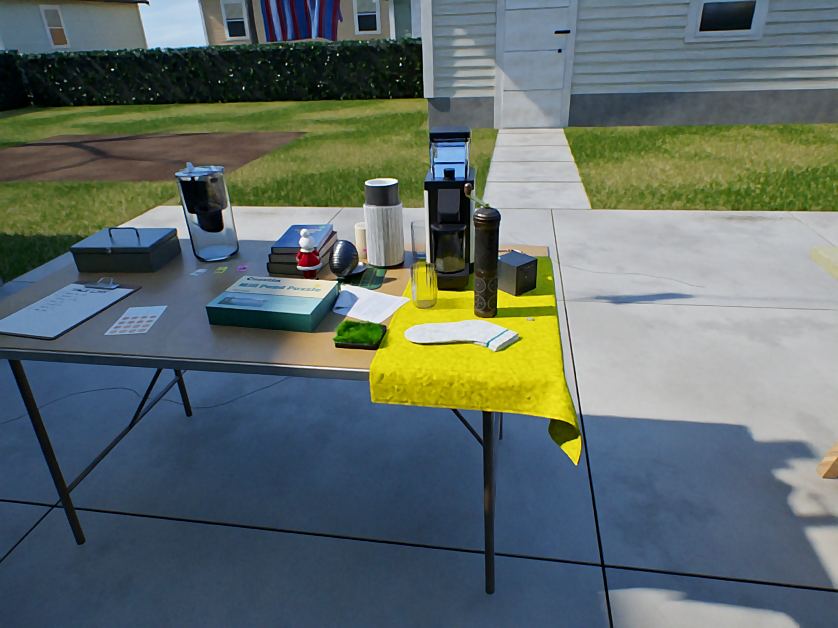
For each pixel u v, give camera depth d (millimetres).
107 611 1527
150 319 1420
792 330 2715
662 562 1593
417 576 1585
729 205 4449
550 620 1453
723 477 1875
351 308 1429
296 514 1807
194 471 2004
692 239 3863
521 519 1752
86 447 2146
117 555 1691
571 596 1511
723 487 1836
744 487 1832
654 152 6264
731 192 4748
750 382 2349
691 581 1537
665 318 2873
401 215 1618
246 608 1518
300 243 1519
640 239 3904
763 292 3093
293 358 1224
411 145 7181
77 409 2370
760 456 1956
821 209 4287
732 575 1548
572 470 1933
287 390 2434
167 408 2351
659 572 1570
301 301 1362
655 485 1855
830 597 1479
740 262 3476
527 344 1229
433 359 1189
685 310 2942
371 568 1615
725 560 1591
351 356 1221
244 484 1936
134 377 2576
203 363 1239
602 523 1725
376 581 1576
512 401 1134
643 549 1635
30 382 2574
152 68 12528
